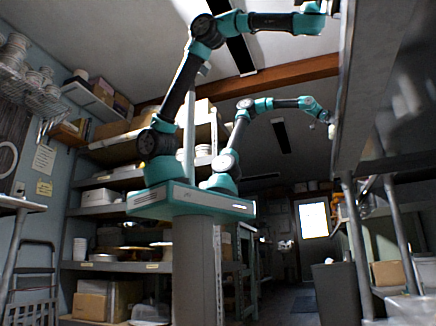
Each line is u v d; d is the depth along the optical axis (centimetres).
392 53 42.1
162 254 207.4
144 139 91.7
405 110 65.2
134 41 215.0
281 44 226.6
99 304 172.4
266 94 299.0
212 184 115.3
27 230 176.9
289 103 143.0
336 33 212.8
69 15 182.9
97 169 262.0
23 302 154.5
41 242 183.8
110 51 223.0
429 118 69.4
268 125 367.5
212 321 85.4
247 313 199.5
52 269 183.9
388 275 157.2
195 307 84.1
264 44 226.6
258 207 666.5
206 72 133.5
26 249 173.4
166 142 94.2
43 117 204.1
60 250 198.1
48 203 198.8
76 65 234.8
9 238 163.5
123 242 228.1
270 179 601.0
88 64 235.4
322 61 238.3
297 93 298.0
